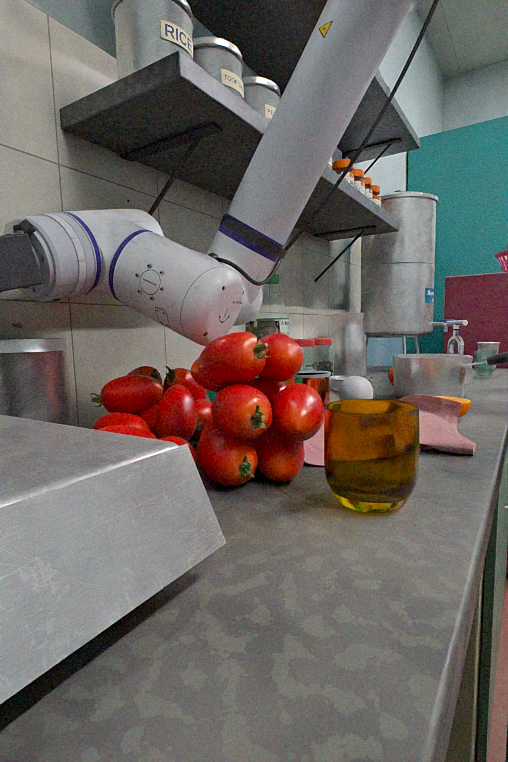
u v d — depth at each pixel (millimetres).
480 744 859
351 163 612
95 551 196
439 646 204
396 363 909
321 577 263
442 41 2620
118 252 512
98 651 205
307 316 1349
